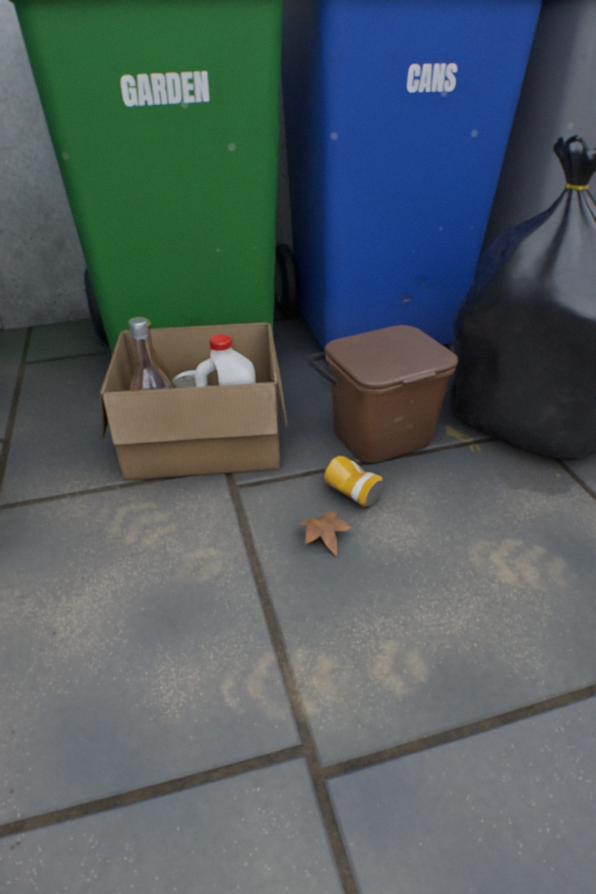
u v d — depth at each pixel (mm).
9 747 732
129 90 986
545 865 623
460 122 1173
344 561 978
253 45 995
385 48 1053
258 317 1346
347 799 682
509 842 642
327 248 1302
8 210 1527
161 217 1140
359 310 1409
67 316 1737
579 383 1067
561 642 847
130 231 1140
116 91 981
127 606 908
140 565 975
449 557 981
